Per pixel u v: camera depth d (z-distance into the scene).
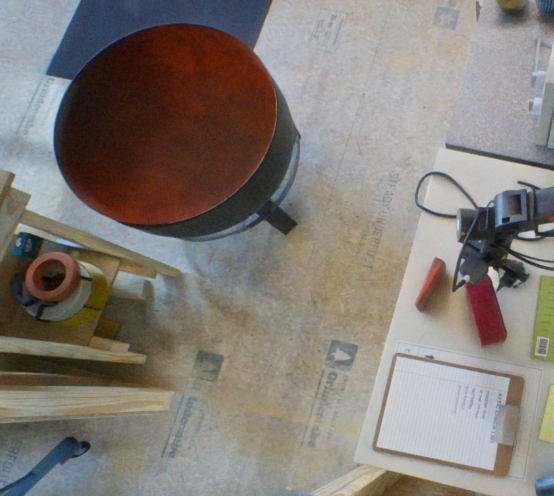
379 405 1.125
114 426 2.006
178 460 1.974
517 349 1.149
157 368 2.055
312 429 1.994
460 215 0.900
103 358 1.840
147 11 2.428
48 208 2.214
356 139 2.272
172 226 1.661
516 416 1.095
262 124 2.021
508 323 1.162
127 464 1.973
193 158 2.030
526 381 1.132
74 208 2.213
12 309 1.868
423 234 1.212
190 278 2.137
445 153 1.258
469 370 1.136
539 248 1.201
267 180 1.756
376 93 2.322
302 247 2.162
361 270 2.136
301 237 2.172
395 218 2.186
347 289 2.119
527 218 0.830
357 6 2.427
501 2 1.332
